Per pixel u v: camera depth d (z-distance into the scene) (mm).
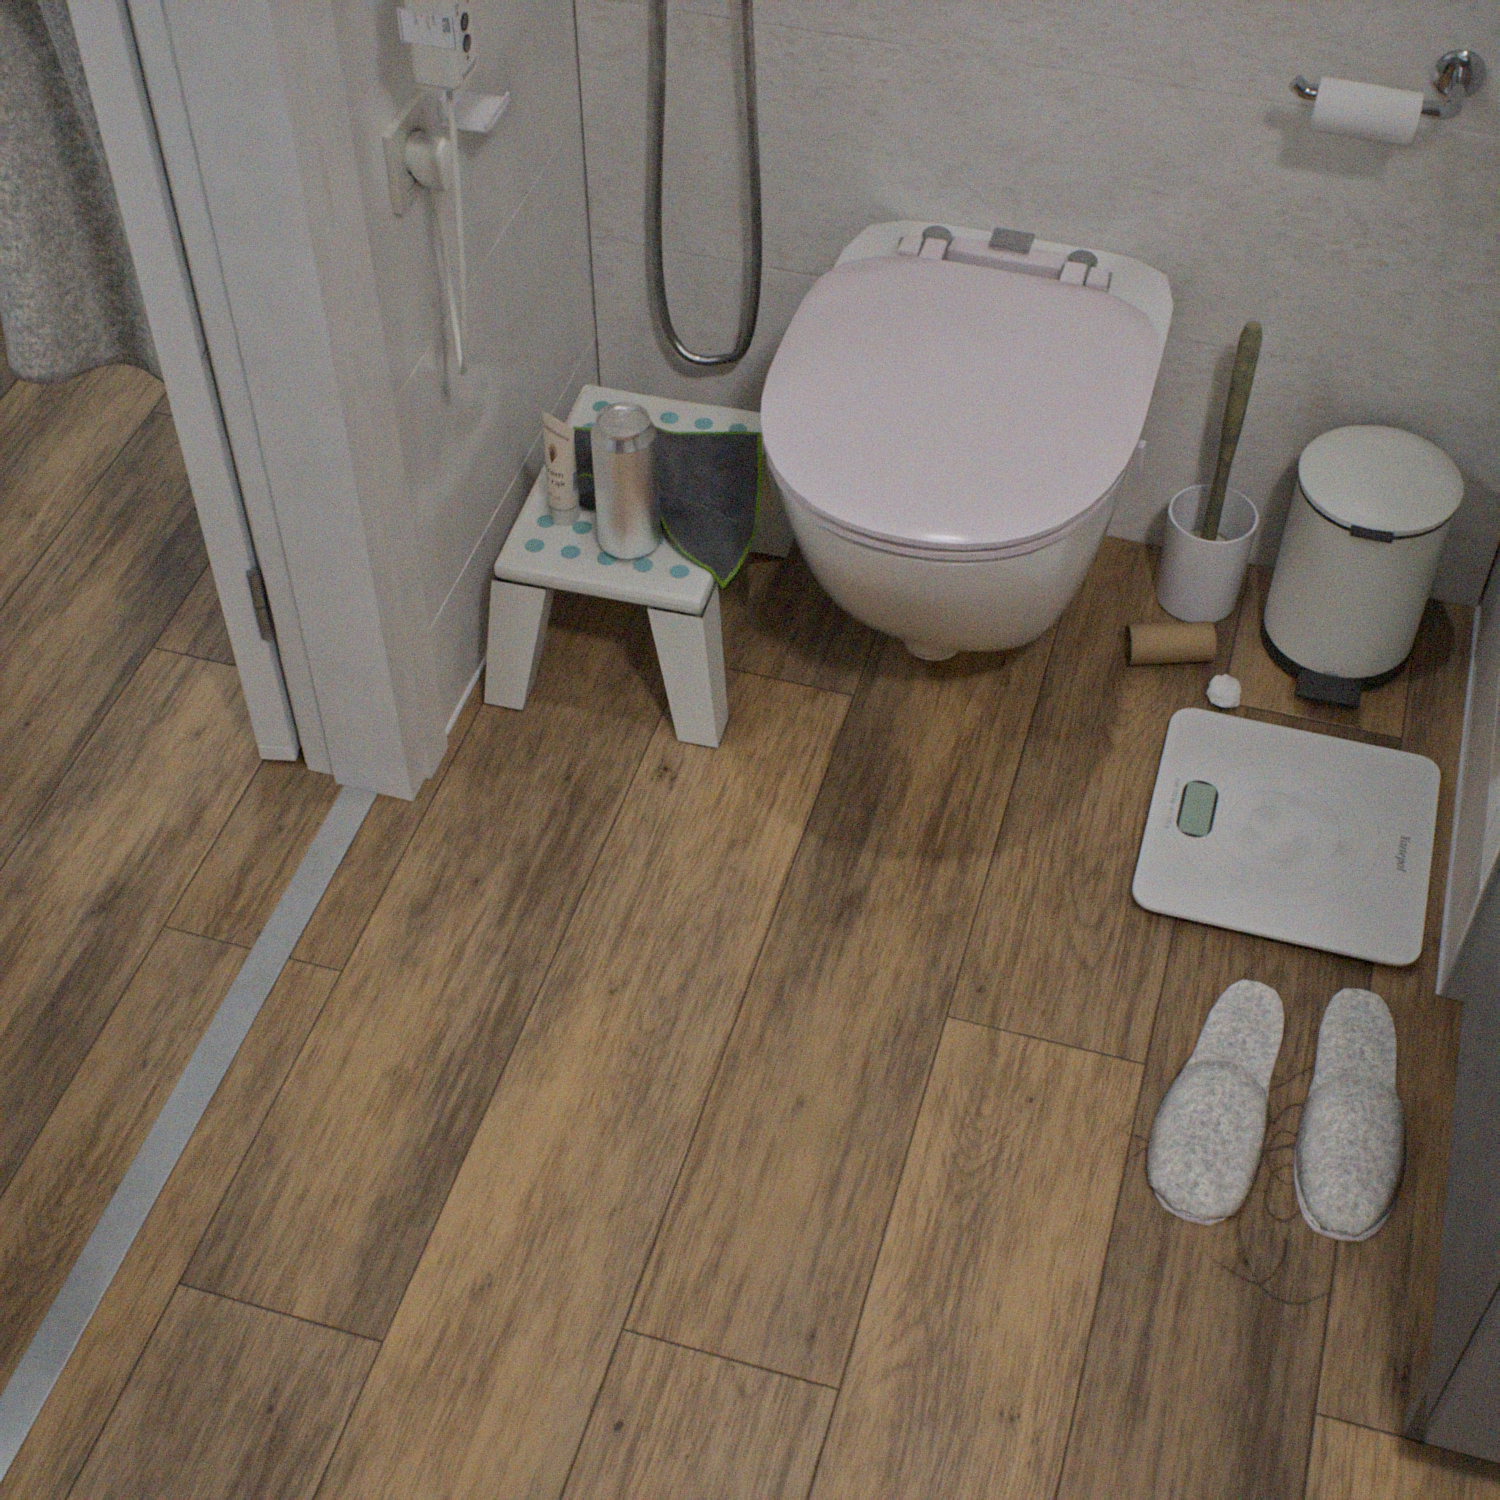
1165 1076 2066
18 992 2137
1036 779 2321
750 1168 2000
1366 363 2302
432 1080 2066
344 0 1748
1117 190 2239
